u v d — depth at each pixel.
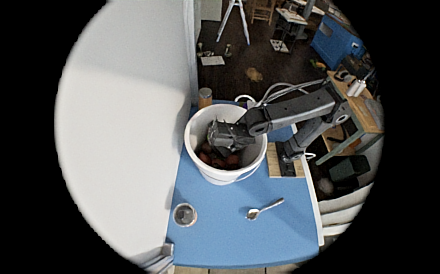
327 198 1.342
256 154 0.505
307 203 0.599
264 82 2.416
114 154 0.213
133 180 0.274
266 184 0.645
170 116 0.498
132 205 0.268
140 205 0.303
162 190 0.456
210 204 0.581
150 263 0.303
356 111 1.069
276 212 0.574
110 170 0.203
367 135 1.324
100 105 0.177
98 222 0.166
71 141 0.133
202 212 0.560
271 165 0.686
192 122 0.506
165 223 0.493
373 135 1.242
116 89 0.208
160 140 0.418
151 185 0.366
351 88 1.130
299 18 2.519
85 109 0.152
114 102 0.206
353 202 0.879
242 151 0.686
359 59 2.536
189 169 0.663
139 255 0.278
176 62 0.514
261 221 0.551
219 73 2.476
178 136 0.633
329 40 2.920
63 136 0.121
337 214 0.958
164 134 0.449
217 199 0.594
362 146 1.381
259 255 0.476
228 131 0.394
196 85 0.814
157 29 0.324
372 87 2.784
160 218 0.439
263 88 2.316
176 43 0.489
